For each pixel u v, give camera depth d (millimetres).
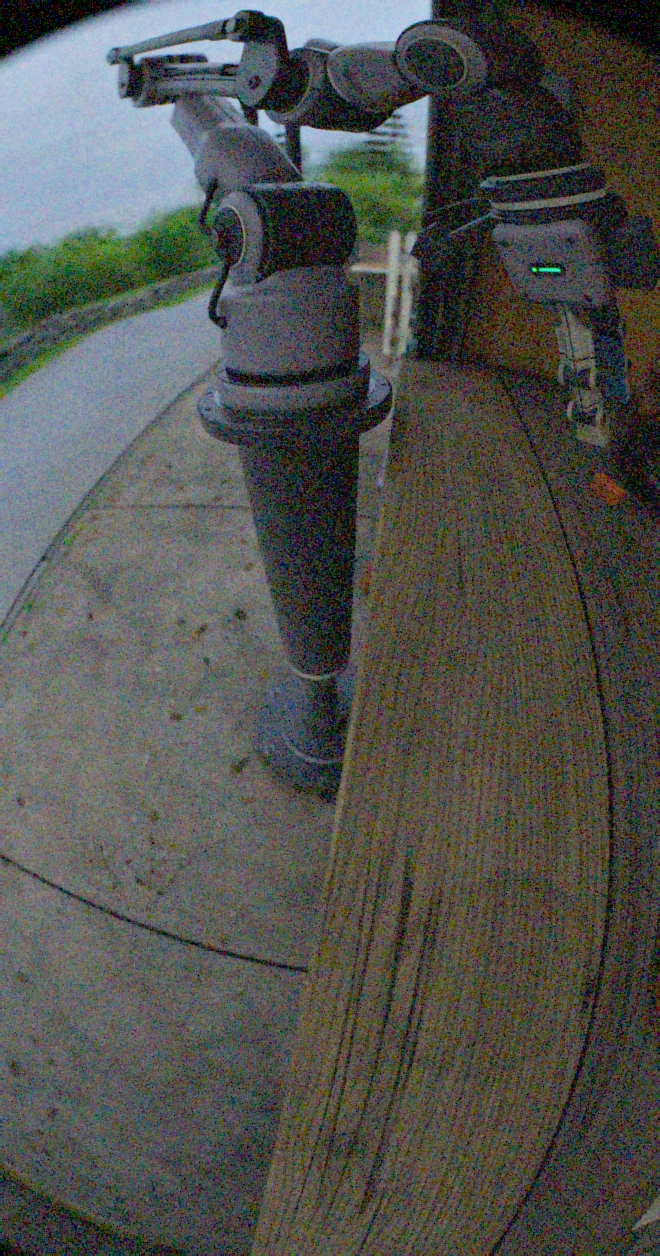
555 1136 66
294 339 206
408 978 124
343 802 164
